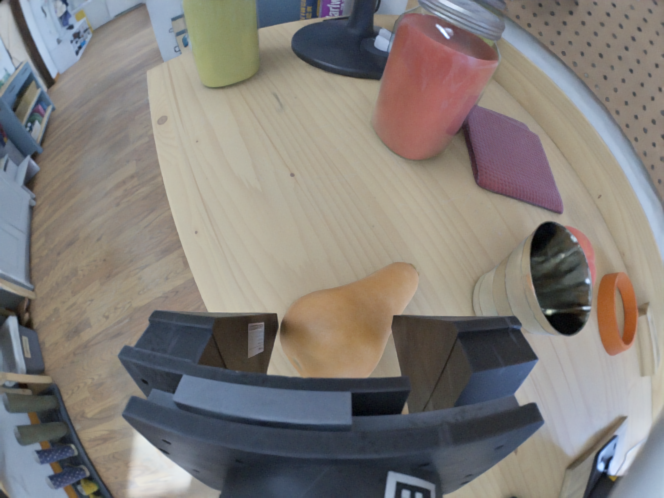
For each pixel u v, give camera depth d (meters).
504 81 0.366
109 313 0.941
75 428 0.669
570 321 0.145
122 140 1.282
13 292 0.717
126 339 0.918
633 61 0.106
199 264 0.211
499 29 0.119
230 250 0.218
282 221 0.232
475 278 0.233
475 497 0.154
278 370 0.190
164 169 0.239
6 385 0.439
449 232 0.247
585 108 0.258
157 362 0.055
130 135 1.300
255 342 0.114
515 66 0.325
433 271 0.231
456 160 0.282
